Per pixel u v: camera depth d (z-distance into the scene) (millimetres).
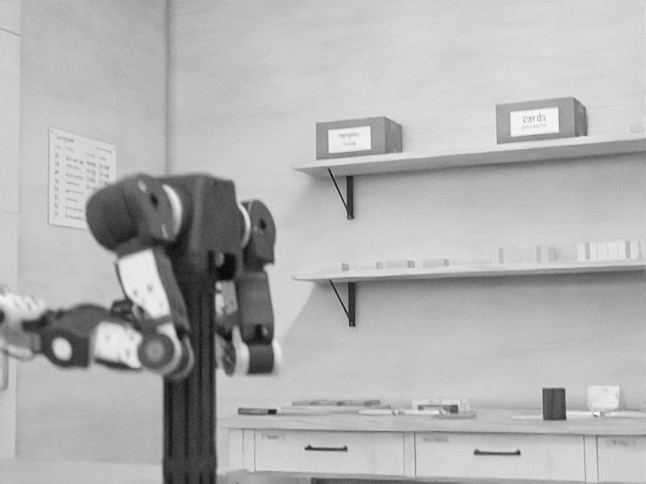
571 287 3489
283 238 3903
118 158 3822
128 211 1593
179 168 4097
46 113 3473
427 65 3742
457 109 3687
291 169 3913
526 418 3054
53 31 3527
